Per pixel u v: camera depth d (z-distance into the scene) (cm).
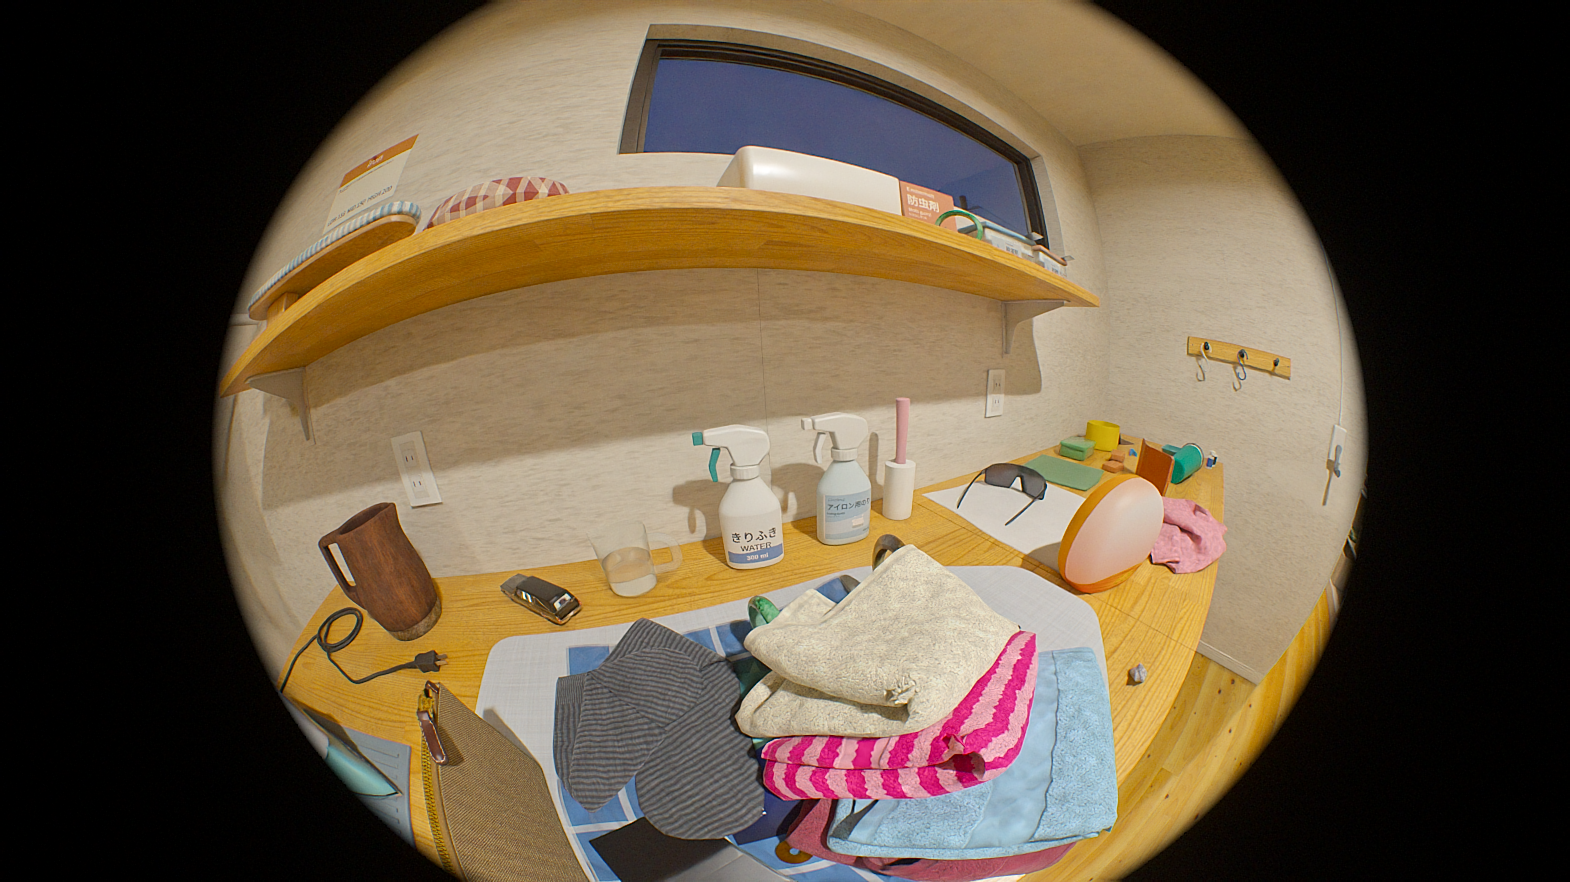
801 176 27.4
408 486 31.1
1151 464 52.3
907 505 56.0
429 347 29.2
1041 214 74.2
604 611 35.6
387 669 14.3
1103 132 49.9
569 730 16.0
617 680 21.6
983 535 48.9
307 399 16.6
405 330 26.3
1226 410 56.1
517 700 17.7
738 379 48.9
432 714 6.2
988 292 58.0
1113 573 28.4
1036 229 77.2
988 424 74.0
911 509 60.2
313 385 17.3
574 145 28.1
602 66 21.7
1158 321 76.7
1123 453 70.1
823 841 8.5
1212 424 63.1
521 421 38.2
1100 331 94.0
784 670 18.0
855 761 11.9
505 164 24.6
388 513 22.8
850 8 25.5
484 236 16.3
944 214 38.0
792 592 35.8
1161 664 16.1
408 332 26.7
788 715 15.4
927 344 60.6
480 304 31.2
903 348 58.6
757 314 47.3
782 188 27.2
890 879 5.6
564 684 20.5
